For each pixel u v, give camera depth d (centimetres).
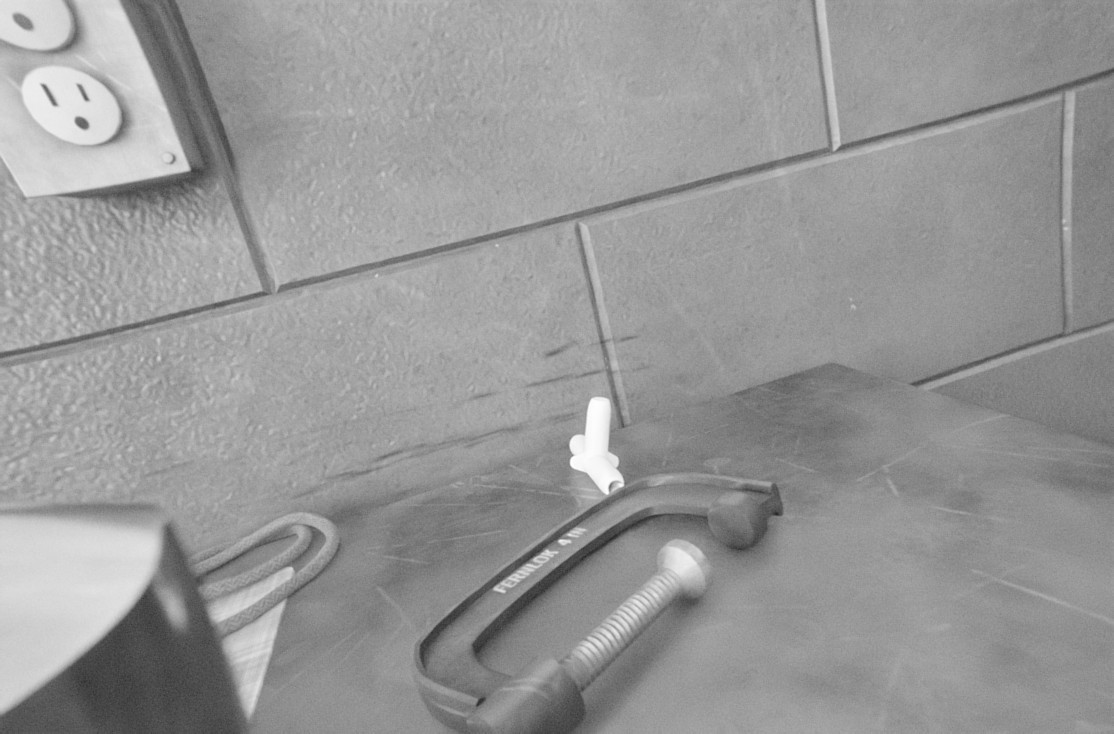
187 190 38.3
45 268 37.4
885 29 47.3
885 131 48.9
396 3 39.1
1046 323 56.4
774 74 45.9
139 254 38.4
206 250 39.2
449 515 38.1
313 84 38.9
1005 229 53.4
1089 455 29.2
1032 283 55.2
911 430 35.0
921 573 24.2
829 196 48.9
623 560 29.5
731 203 47.0
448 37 40.2
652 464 38.2
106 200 37.5
